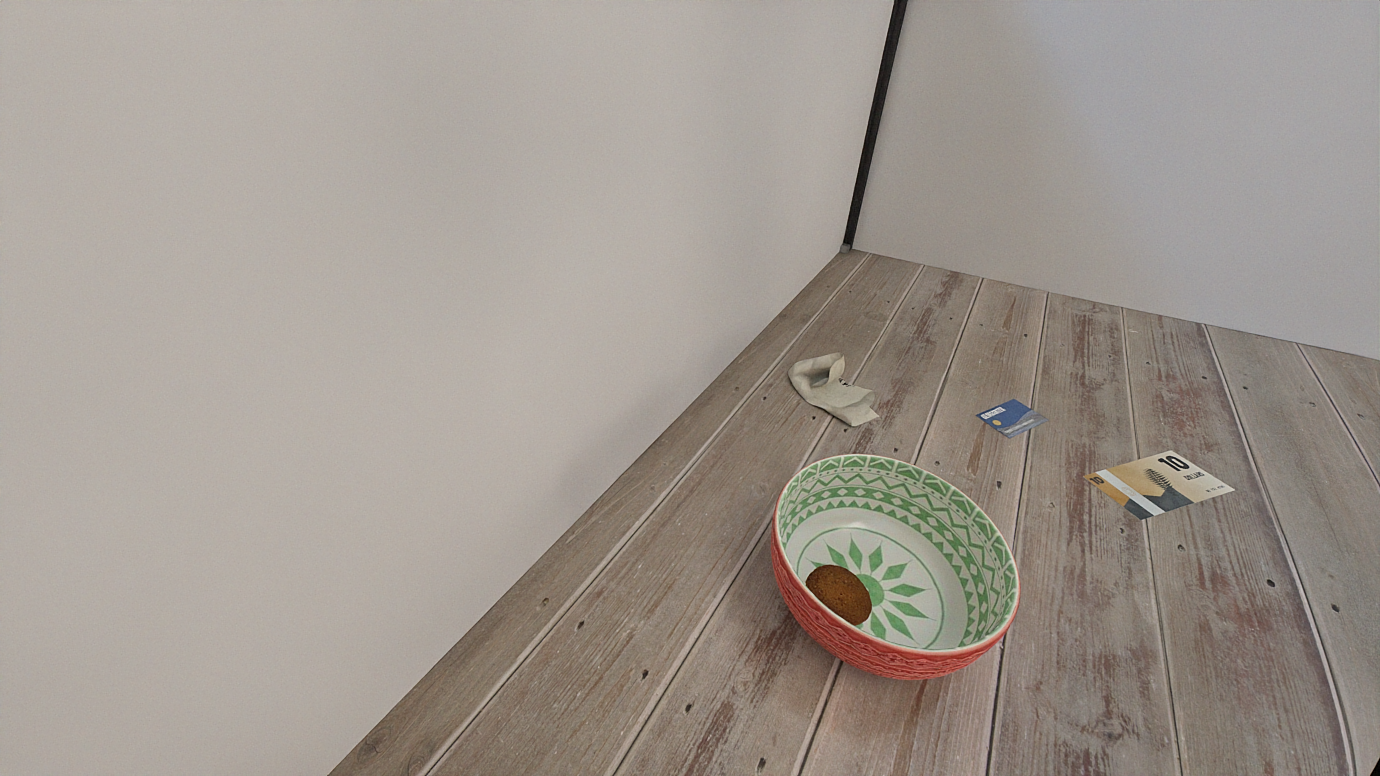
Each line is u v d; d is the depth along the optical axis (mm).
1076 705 428
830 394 760
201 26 204
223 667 298
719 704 431
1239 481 624
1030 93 896
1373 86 695
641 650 468
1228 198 828
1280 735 411
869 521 542
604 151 420
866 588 494
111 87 190
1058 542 555
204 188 220
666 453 674
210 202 223
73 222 193
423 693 441
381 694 414
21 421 199
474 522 439
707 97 520
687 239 583
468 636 480
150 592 254
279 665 328
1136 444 676
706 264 645
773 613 495
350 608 359
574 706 431
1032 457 659
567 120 375
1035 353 852
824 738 410
